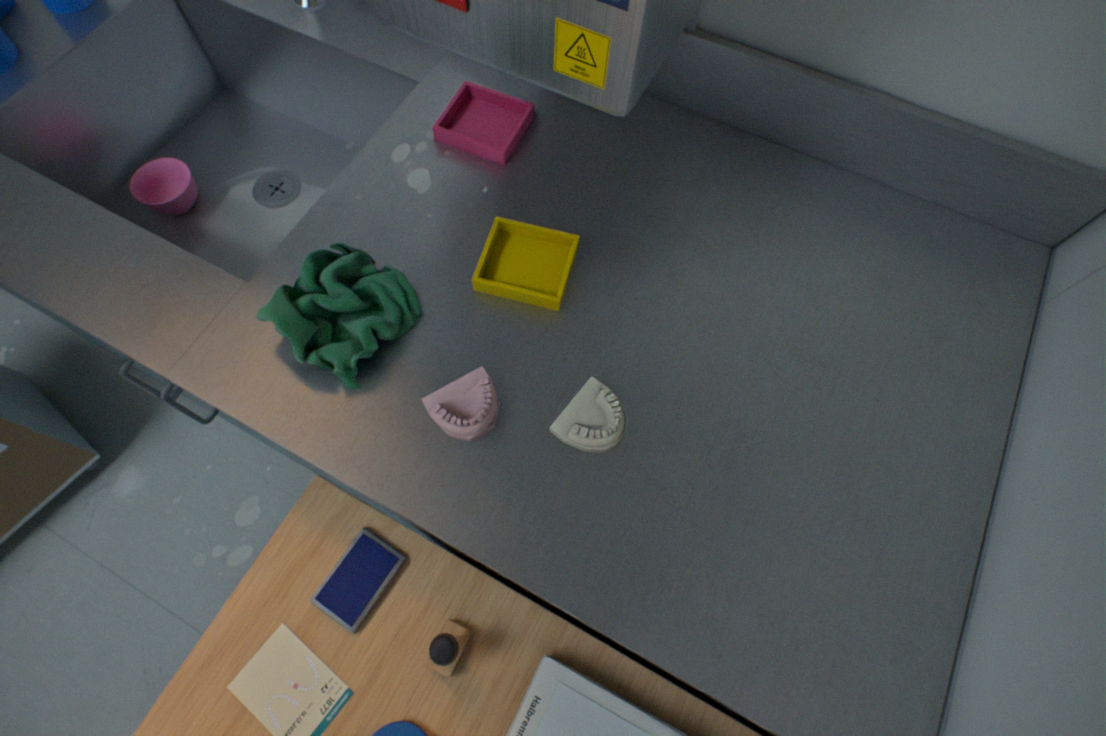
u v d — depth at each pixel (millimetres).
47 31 833
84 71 846
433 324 646
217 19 903
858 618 528
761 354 632
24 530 1431
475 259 681
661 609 531
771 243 690
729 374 623
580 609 530
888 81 641
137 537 1425
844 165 729
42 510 1451
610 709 555
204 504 1457
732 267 677
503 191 720
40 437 1277
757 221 703
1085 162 612
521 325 646
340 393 614
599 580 540
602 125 763
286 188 972
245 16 863
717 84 723
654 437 595
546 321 648
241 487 1474
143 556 1407
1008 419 603
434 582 633
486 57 550
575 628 615
